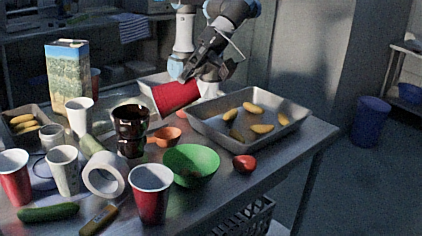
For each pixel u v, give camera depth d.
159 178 0.716
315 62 2.422
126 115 0.825
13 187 0.650
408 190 2.197
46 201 0.718
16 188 0.655
